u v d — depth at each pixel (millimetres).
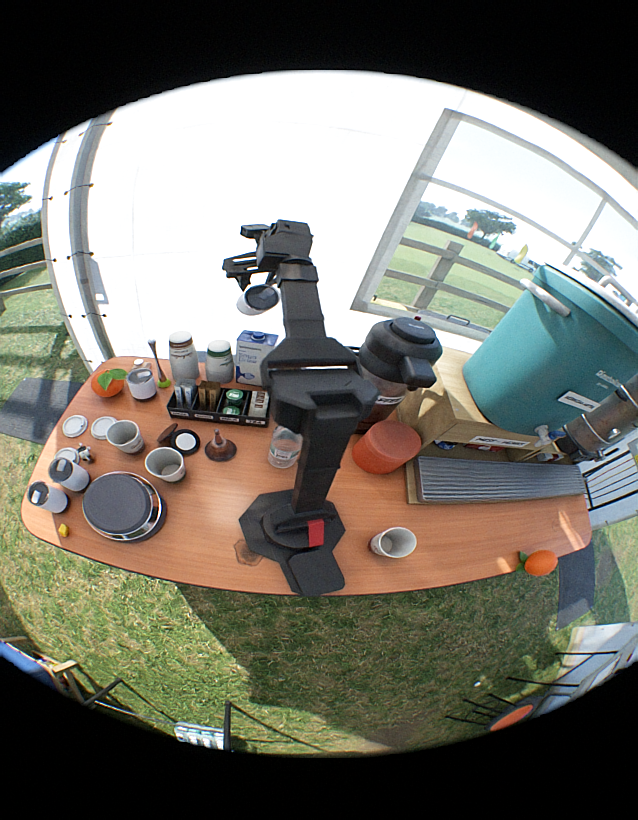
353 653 765
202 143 215
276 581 463
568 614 876
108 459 551
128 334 793
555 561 469
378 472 677
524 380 444
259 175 341
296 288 300
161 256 536
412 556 550
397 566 528
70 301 614
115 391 634
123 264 535
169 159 244
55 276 502
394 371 529
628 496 984
